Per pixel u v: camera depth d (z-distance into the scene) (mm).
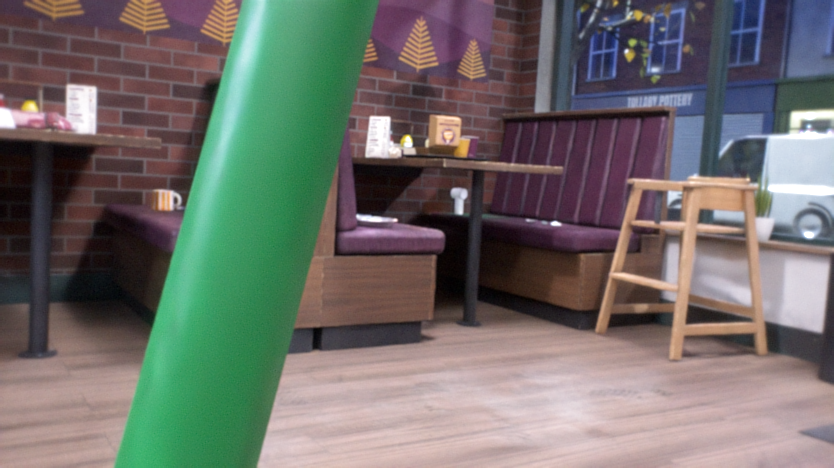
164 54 3616
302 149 103
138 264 3104
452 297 4249
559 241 3513
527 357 2929
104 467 1680
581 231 3514
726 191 3279
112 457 1737
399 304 2966
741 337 3427
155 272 2862
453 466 1794
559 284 3583
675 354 3018
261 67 103
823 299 3131
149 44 3576
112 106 3518
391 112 4296
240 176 101
